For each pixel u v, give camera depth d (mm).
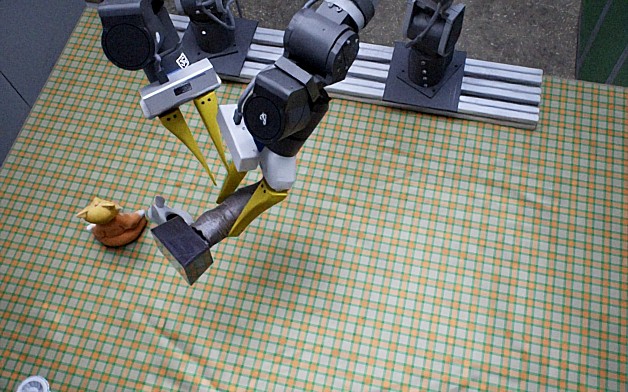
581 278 995
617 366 931
